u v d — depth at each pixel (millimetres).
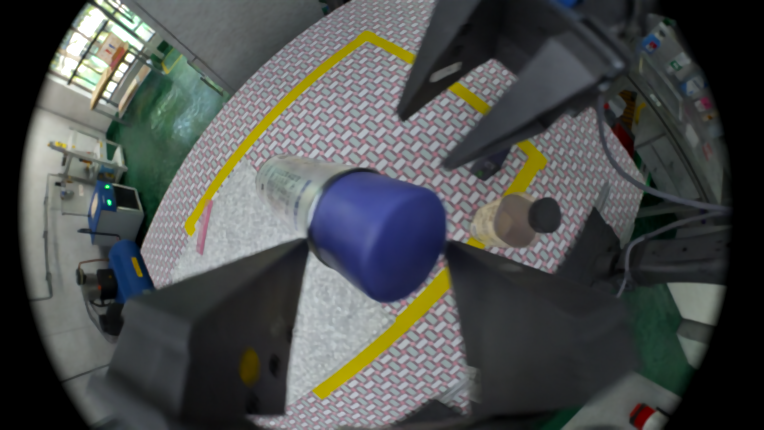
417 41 462
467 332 84
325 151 452
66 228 731
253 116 488
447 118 431
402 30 471
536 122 111
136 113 1774
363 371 395
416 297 402
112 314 679
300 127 466
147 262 499
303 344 411
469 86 434
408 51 460
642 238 193
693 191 344
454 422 57
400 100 125
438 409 342
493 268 70
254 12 397
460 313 95
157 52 1715
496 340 61
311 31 505
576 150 388
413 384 381
